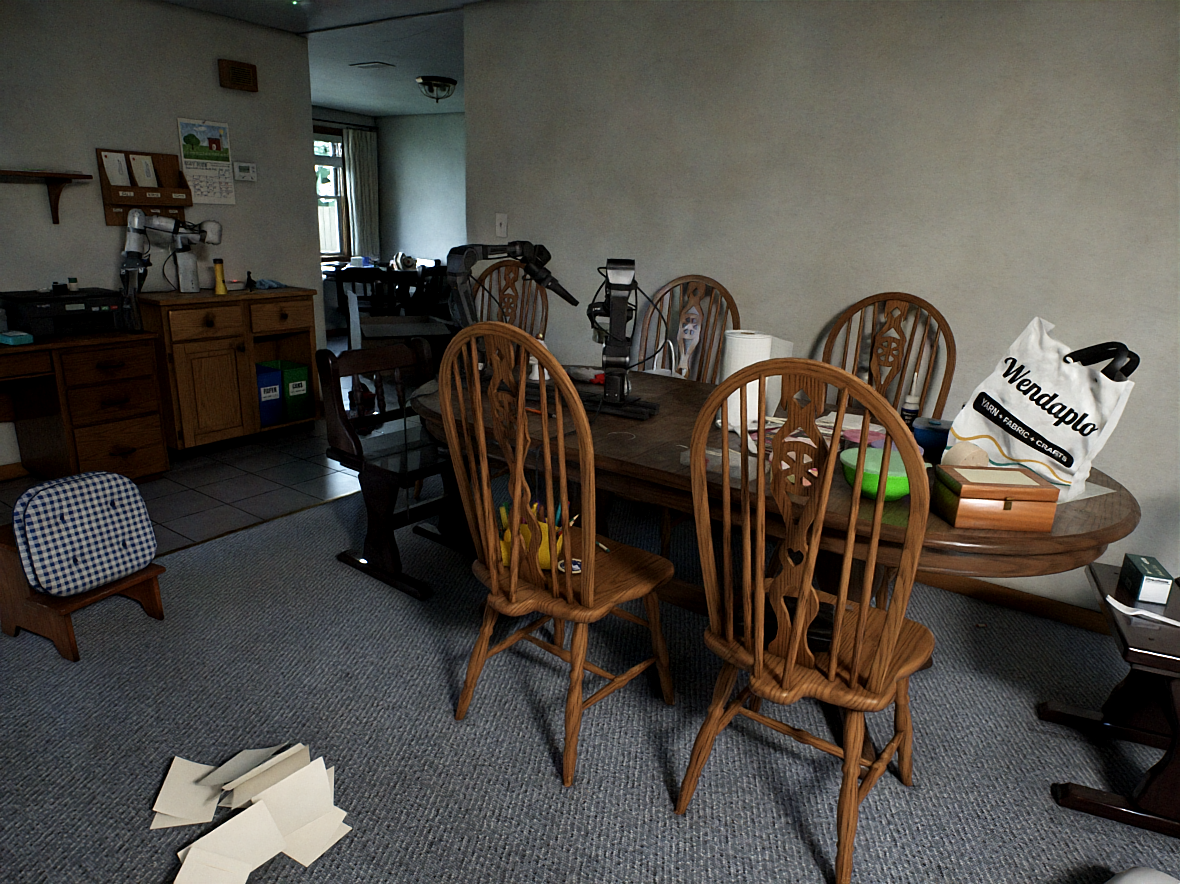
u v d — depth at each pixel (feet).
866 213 9.394
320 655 7.835
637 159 11.009
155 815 5.724
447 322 21.648
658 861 5.504
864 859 5.594
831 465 4.493
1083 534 5.232
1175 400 8.043
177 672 7.461
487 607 6.745
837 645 5.033
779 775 6.405
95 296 11.596
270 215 15.027
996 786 6.379
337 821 5.580
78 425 11.143
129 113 12.662
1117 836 5.902
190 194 13.376
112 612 8.481
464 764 6.385
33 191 11.789
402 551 10.260
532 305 12.679
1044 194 8.312
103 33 12.142
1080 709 7.222
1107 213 8.032
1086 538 5.201
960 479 5.249
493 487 12.747
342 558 9.837
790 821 5.920
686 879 5.364
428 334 20.187
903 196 9.115
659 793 6.152
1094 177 8.030
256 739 6.581
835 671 5.143
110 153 12.506
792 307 10.176
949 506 5.316
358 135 25.267
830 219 9.653
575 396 5.207
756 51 9.730
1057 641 8.672
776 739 6.847
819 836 5.787
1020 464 6.025
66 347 10.745
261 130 14.548
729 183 10.304
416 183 25.625
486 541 6.461
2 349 10.125
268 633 8.194
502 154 12.365
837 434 4.426
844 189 9.480
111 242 12.813
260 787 5.665
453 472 10.064
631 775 6.337
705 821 5.886
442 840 5.611
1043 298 8.524
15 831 5.539
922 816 6.023
